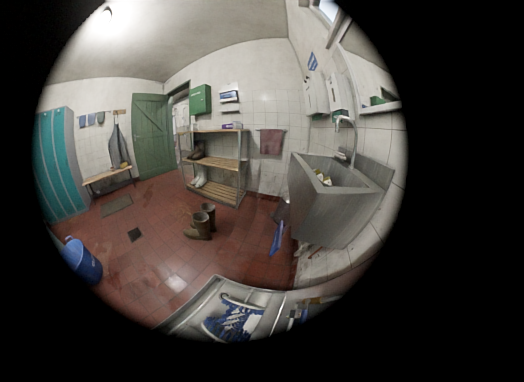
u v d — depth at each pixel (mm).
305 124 804
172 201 1264
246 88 1067
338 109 183
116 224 527
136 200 1114
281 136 939
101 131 891
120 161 1236
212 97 1353
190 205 1217
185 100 4297
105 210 607
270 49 691
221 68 1145
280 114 944
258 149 1188
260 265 382
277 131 950
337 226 70
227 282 251
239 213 1062
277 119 979
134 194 1247
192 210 1123
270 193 1207
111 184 1126
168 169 2325
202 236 654
